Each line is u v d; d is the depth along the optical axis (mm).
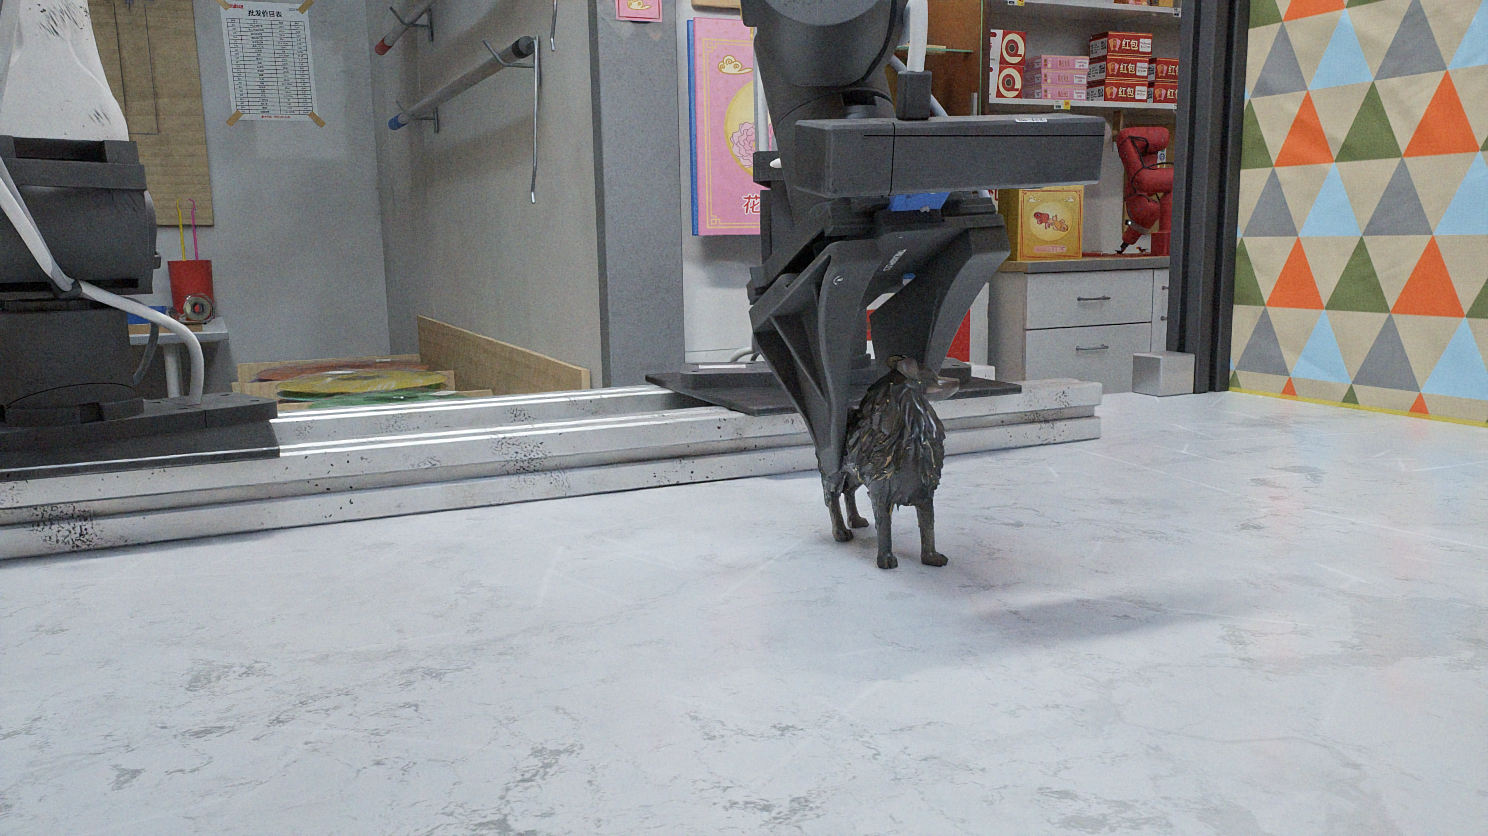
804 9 459
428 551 565
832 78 499
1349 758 332
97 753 349
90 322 613
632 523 612
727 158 1512
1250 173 1024
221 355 3141
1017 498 654
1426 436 823
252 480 603
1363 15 916
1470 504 625
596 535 589
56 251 585
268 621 466
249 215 3124
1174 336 1065
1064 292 3552
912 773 325
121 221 599
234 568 542
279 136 3128
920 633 438
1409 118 888
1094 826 296
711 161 1504
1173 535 571
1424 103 877
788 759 335
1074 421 820
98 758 346
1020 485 687
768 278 547
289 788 324
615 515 630
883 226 482
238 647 437
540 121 1715
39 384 604
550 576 519
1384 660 405
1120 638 429
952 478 710
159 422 638
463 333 2276
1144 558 532
